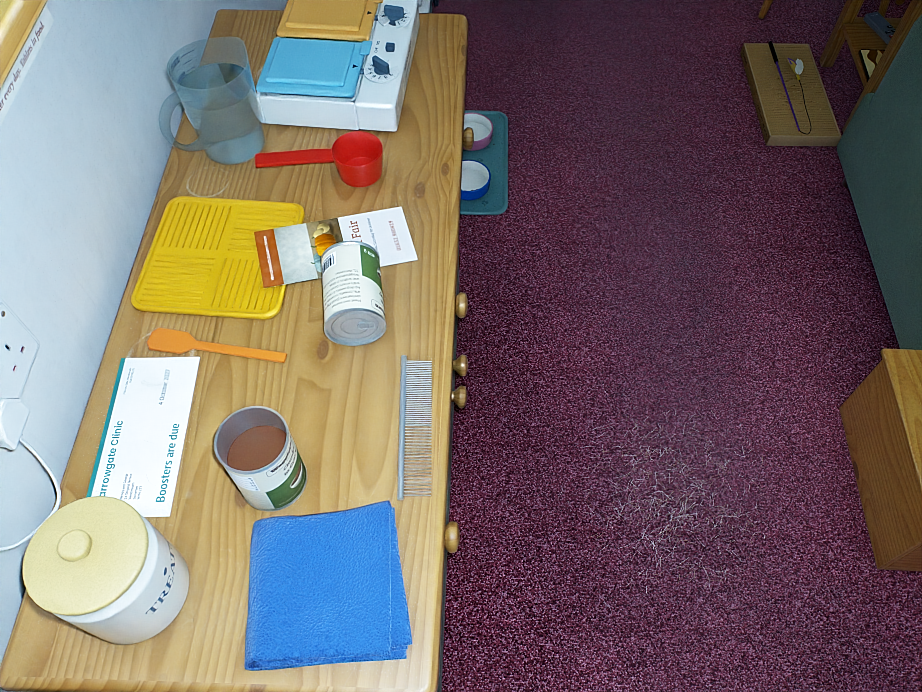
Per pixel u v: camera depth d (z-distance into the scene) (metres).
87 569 0.692
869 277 2.107
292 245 1.057
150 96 1.151
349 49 1.179
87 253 0.978
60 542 0.682
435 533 0.852
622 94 2.503
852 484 1.786
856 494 1.773
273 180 1.136
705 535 1.720
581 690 1.549
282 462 0.793
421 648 0.787
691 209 2.238
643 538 1.716
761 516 1.744
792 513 1.748
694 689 1.551
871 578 1.670
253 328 0.996
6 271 0.812
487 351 1.977
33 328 0.864
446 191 1.125
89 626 0.712
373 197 1.118
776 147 2.375
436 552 0.842
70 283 0.939
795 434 1.854
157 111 1.177
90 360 0.993
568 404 1.896
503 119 2.436
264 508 0.859
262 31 1.322
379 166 1.112
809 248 2.161
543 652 1.587
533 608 1.634
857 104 2.321
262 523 0.844
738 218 2.220
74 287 0.949
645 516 1.743
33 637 0.792
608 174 2.312
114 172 1.044
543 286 2.088
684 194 2.269
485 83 2.530
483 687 1.552
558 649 1.591
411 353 0.976
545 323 2.024
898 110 1.893
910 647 1.595
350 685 0.768
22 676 0.772
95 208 0.995
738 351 1.979
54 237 0.901
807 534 1.722
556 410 1.887
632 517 1.742
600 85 2.526
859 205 2.082
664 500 1.764
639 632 1.609
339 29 1.214
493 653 1.586
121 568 0.695
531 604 1.639
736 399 1.904
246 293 1.020
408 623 0.788
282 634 0.774
